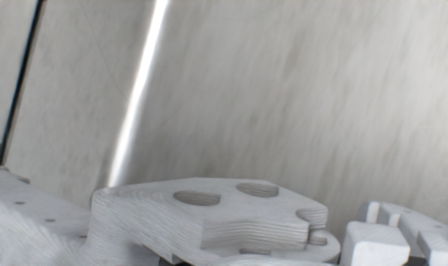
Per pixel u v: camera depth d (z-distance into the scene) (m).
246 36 0.187
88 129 0.185
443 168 0.235
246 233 0.099
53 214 0.135
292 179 0.205
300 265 0.087
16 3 0.209
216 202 0.106
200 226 0.095
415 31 0.215
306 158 0.206
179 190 0.105
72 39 0.196
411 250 0.155
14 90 0.215
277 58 0.193
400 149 0.223
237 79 0.188
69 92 0.194
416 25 0.215
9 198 0.142
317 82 0.201
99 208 0.111
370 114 0.214
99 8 0.189
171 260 0.099
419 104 0.223
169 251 0.099
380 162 0.221
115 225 0.108
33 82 0.208
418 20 0.215
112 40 0.183
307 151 0.205
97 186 0.181
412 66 0.218
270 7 0.188
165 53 0.177
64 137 0.193
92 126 0.184
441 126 0.230
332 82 0.204
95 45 0.188
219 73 0.185
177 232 0.098
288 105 0.198
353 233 0.087
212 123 0.188
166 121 0.181
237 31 0.185
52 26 0.204
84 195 0.183
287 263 0.087
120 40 0.180
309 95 0.201
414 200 0.232
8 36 0.210
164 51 0.177
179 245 0.098
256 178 0.199
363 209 0.182
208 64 0.183
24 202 0.141
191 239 0.096
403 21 0.212
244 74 0.189
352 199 0.218
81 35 0.193
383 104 0.216
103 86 0.183
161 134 0.181
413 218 0.165
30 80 0.209
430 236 0.089
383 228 0.089
